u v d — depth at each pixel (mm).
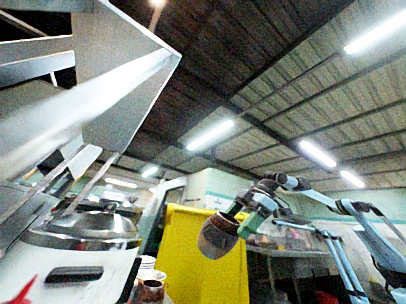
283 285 2196
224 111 2586
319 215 3616
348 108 2205
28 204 698
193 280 1022
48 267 275
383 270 392
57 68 914
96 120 550
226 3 1339
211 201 2319
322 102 2168
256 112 2512
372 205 446
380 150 3043
